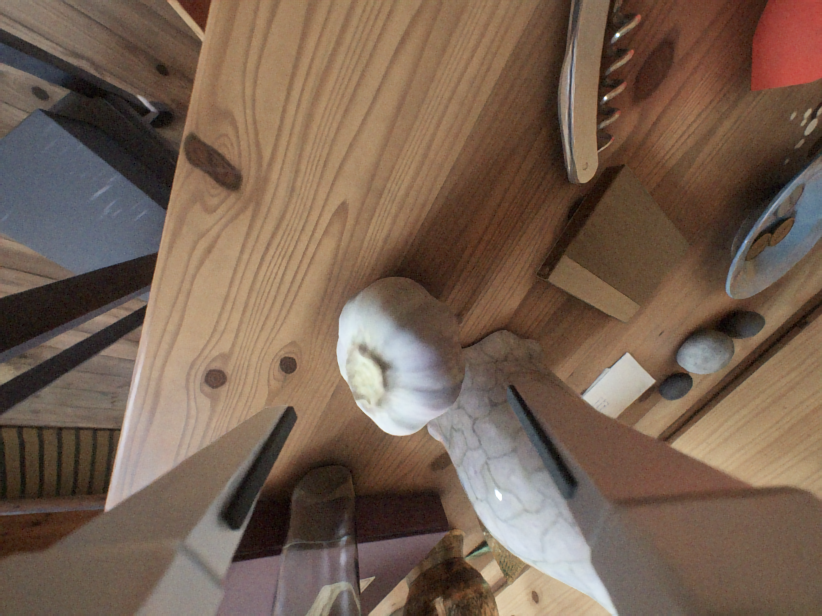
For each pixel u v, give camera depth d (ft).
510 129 0.290
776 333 0.821
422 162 0.275
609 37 0.278
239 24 0.188
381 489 0.573
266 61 0.202
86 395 2.813
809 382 0.717
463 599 0.669
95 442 3.081
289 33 0.199
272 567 0.416
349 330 0.247
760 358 0.816
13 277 2.175
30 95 1.770
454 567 0.752
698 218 0.484
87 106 1.439
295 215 0.260
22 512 3.232
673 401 0.935
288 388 0.358
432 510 0.624
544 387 0.197
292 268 0.283
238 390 0.334
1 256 2.092
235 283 0.271
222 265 0.259
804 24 0.274
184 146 0.211
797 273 0.799
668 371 0.813
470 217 0.326
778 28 0.293
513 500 0.279
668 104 0.343
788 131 0.450
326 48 0.210
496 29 0.241
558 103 0.278
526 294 0.427
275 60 0.203
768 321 0.814
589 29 0.246
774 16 0.294
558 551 0.256
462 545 0.851
